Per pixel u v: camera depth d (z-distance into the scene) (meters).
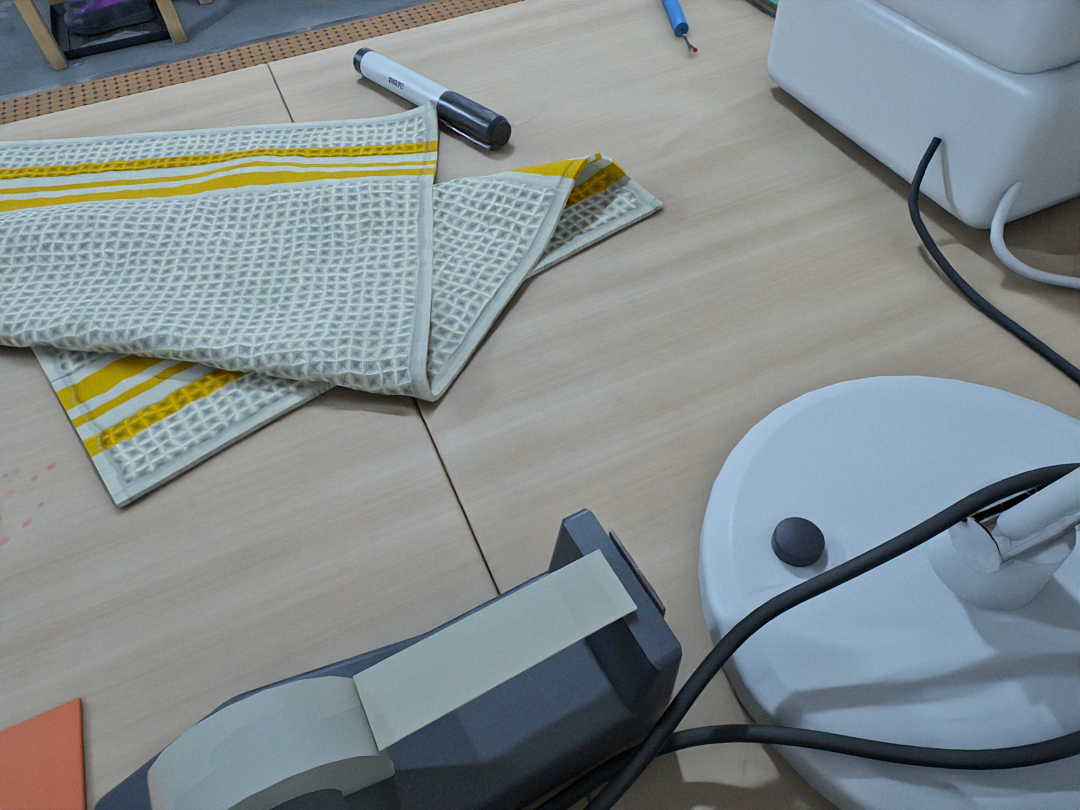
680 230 0.377
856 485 0.254
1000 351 0.315
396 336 0.320
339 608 0.257
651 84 0.469
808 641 0.222
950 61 0.332
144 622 0.257
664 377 0.316
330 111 0.468
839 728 0.208
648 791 0.216
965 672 0.213
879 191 0.388
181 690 0.242
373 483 0.289
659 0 0.543
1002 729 0.204
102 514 0.286
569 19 0.532
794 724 0.211
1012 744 0.202
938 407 0.275
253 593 0.262
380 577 0.263
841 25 0.381
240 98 0.484
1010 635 0.218
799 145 0.419
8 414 0.321
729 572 0.239
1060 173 0.337
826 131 0.426
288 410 0.313
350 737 0.167
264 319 0.335
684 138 0.429
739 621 0.229
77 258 0.370
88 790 0.225
